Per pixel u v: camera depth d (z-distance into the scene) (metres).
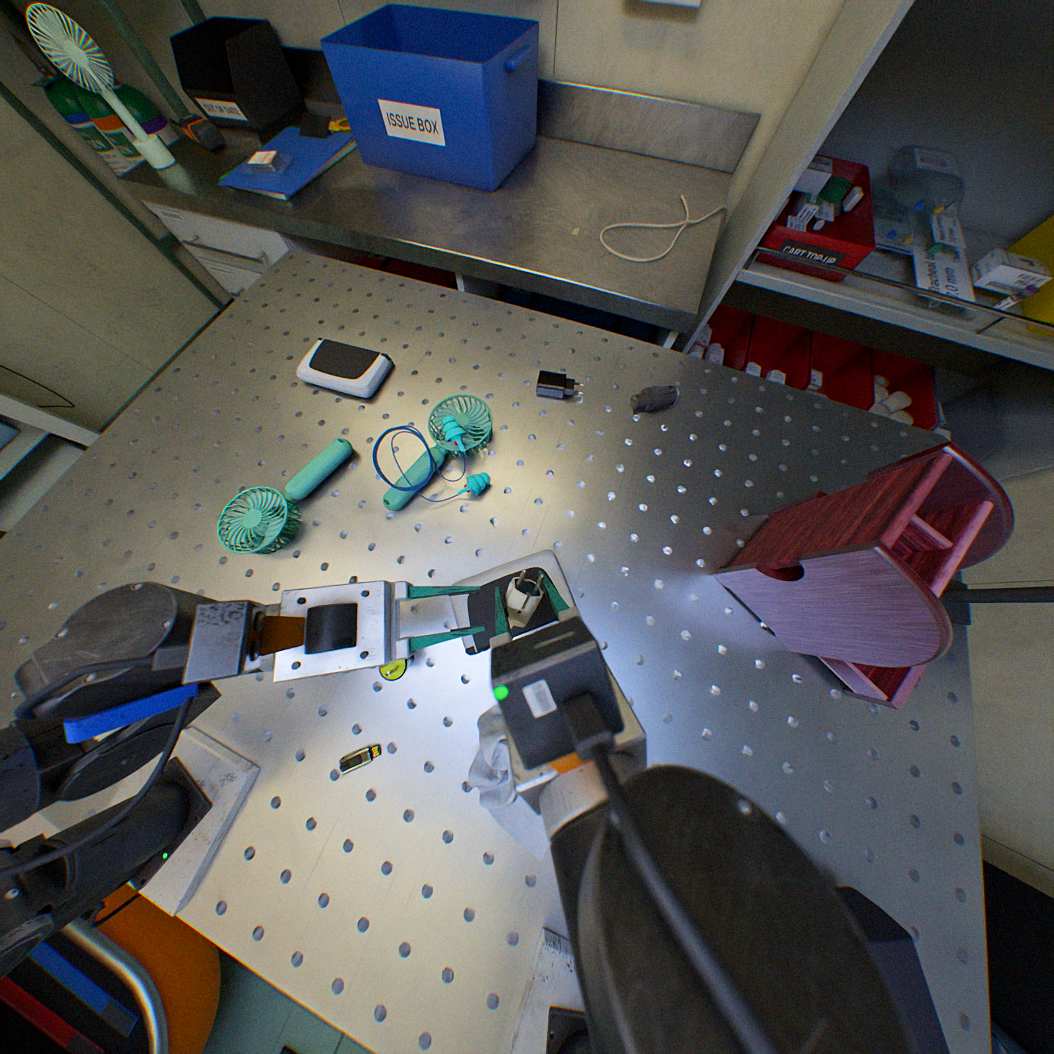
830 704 0.320
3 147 0.943
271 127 0.755
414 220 0.597
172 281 1.445
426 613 0.357
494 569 0.354
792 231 0.489
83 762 0.153
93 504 0.408
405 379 0.476
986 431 0.732
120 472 0.425
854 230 0.537
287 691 0.330
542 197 0.622
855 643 0.255
